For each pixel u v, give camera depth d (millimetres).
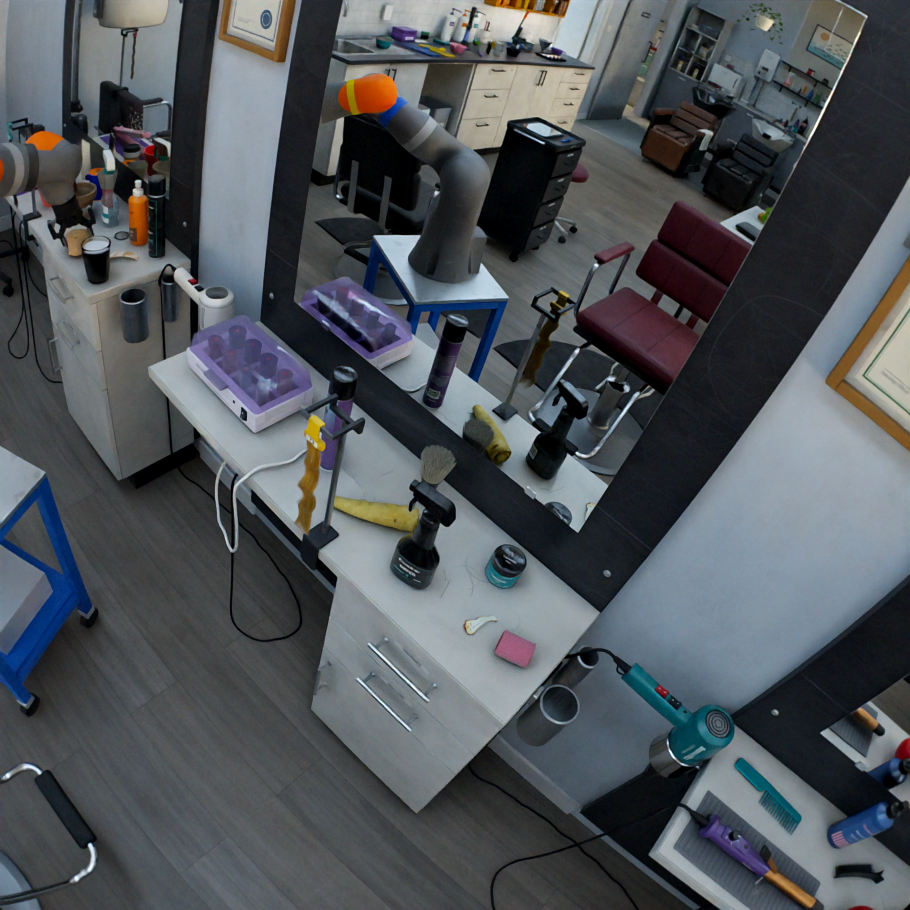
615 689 1370
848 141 622
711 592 1087
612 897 1577
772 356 816
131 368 1790
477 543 1296
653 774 1156
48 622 1510
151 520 2075
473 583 1226
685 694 1233
